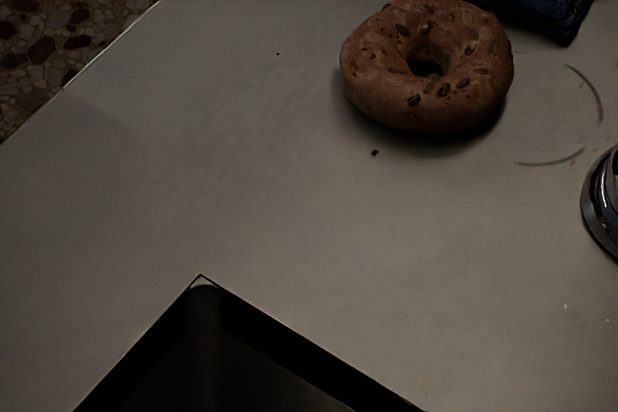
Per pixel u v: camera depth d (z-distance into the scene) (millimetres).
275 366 726
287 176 747
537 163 758
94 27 2050
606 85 792
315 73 789
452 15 780
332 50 800
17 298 697
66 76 1994
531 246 726
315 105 776
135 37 801
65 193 735
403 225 731
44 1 2077
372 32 771
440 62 784
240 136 761
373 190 743
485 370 682
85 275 706
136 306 697
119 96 775
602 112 780
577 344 692
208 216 730
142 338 688
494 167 755
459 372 681
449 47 778
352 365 681
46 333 686
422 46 782
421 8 781
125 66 788
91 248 716
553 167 756
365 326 694
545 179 751
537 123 774
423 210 737
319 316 697
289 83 785
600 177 735
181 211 731
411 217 734
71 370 674
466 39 775
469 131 769
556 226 734
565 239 729
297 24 811
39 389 668
